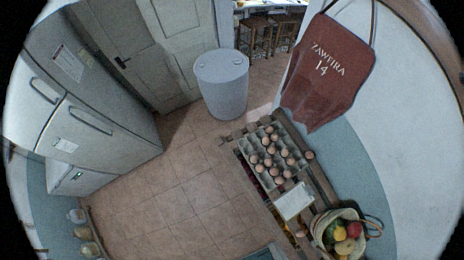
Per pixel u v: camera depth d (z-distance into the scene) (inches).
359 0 5.16
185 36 36.87
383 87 8.85
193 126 66.83
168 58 41.54
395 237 9.23
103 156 35.53
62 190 29.20
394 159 10.12
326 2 8.35
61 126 15.74
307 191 25.37
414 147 7.02
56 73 9.51
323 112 17.33
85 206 46.11
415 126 6.47
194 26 35.24
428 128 4.86
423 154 5.85
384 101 9.43
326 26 9.39
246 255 47.09
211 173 59.72
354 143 16.19
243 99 55.77
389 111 9.25
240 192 57.08
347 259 14.98
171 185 57.73
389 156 10.83
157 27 28.92
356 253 14.68
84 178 37.41
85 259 23.66
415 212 6.33
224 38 46.38
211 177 59.16
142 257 43.79
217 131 65.91
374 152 13.13
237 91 47.17
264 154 27.83
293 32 67.23
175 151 62.85
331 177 24.97
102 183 51.01
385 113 9.85
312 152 26.37
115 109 33.36
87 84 21.14
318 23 9.97
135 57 33.63
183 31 35.10
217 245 49.11
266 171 26.10
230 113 59.86
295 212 24.08
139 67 37.88
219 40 45.81
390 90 8.18
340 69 11.20
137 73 39.90
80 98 18.06
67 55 12.07
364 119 13.09
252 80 75.55
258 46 86.28
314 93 15.97
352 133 15.90
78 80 17.43
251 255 44.37
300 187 25.69
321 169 26.89
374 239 14.68
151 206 54.08
